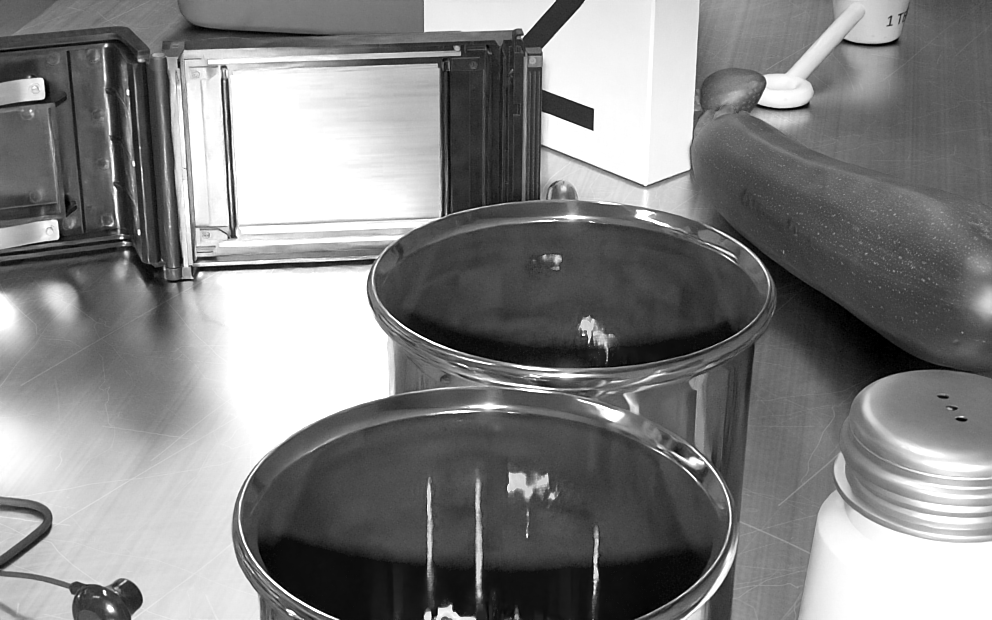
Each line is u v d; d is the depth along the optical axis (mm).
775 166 668
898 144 785
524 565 404
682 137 748
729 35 905
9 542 525
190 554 521
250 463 562
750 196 670
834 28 865
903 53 884
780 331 638
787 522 536
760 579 511
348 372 612
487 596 408
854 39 893
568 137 768
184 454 567
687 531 371
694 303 467
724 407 421
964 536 358
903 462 358
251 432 578
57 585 493
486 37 656
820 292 664
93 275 674
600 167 759
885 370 614
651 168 742
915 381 378
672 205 729
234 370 613
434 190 684
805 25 919
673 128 743
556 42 757
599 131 753
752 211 668
